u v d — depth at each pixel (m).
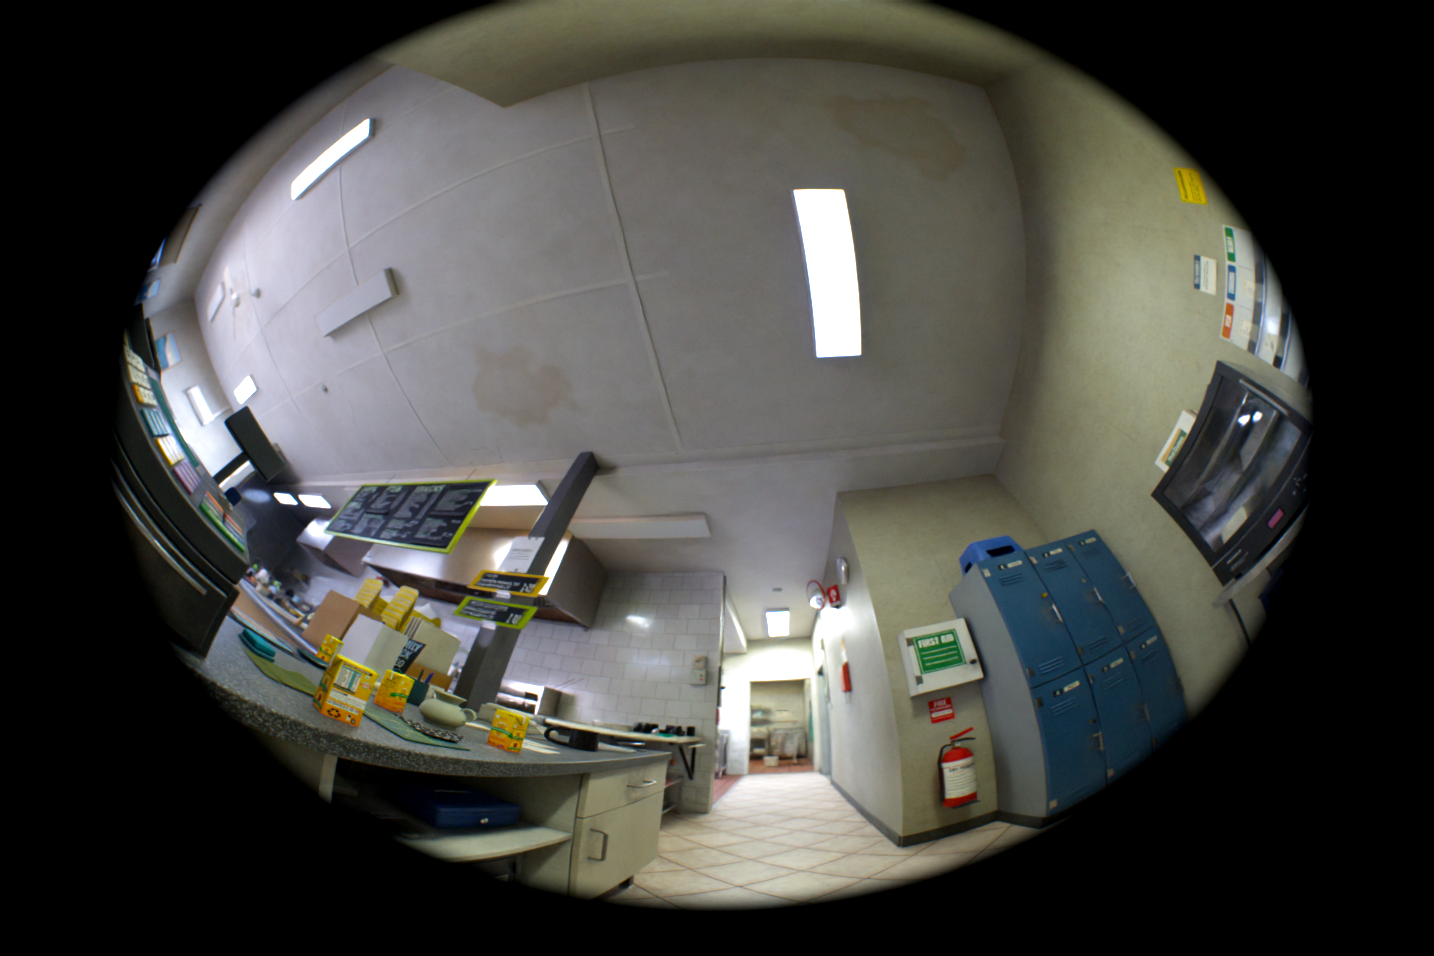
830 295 1.762
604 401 2.367
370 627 0.629
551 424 2.509
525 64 0.480
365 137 0.688
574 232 1.612
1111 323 0.992
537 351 2.127
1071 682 0.574
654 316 1.970
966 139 0.956
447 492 2.492
